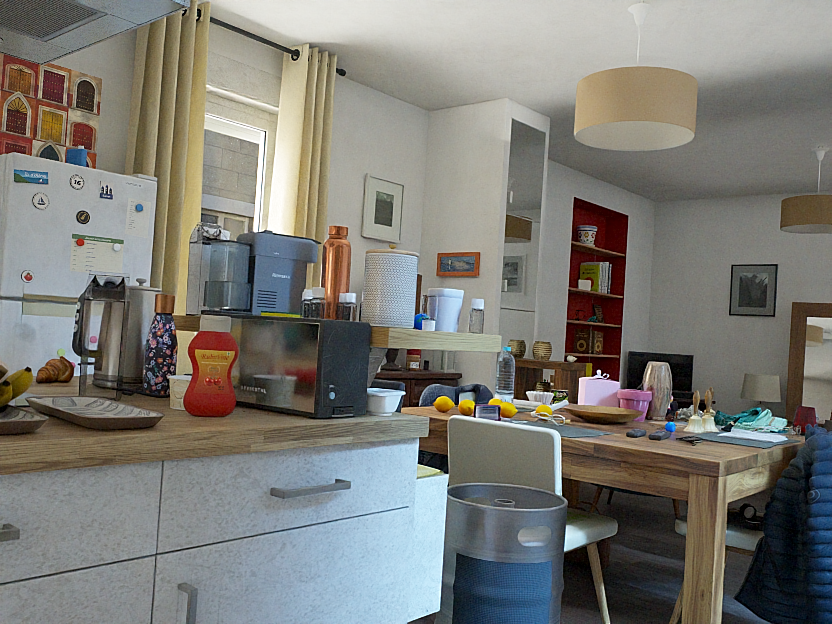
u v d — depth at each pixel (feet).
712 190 23.727
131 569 3.780
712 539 7.368
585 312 24.371
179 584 3.971
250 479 4.301
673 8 11.235
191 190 12.041
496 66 14.104
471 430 8.531
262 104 13.864
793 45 12.291
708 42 12.388
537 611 6.929
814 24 11.468
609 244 25.060
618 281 24.777
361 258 15.776
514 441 8.169
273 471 4.421
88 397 4.616
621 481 8.012
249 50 13.554
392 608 5.219
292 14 12.337
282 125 13.619
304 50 13.484
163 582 3.914
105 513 3.671
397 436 5.096
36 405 4.221
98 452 3.560
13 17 5.015
